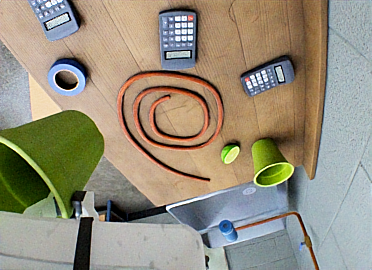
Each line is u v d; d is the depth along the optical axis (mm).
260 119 671
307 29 464
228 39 487
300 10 450
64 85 504
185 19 431
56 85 486
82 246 130
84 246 130
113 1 402
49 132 200
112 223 159
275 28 477
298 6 444
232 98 604
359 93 388
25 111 1606
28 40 423
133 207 2792
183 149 707
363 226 498
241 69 545
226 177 866
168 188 872
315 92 545
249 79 550
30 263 118
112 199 2611
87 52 467
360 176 469
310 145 713
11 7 369
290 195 1488
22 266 115
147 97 571
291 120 690
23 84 1446
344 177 560
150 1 412
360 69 360
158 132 646
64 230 144
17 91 1475
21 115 1625
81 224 150
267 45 505
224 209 1407
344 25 359
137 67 509
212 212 1416
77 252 124
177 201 952
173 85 555
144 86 547
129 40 462
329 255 858
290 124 703
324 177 727
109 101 564
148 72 516
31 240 131
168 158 746
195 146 713
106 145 671
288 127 711
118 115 586
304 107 658
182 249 144
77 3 392
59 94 528
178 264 133
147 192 877
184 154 741
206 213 1416
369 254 483
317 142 667
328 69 483
